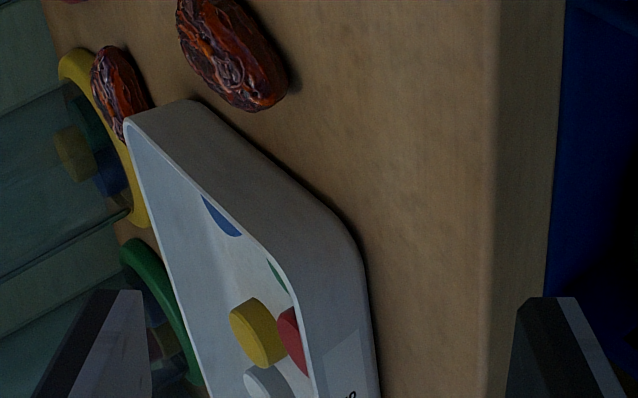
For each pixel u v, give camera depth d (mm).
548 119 216
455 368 276
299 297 274
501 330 256
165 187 374
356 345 305
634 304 984
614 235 1025
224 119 340
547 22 196
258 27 272
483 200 220
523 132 212
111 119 400
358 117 252
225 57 265
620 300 990
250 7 276
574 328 129
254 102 266
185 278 406
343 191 283
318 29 247
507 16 187
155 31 359
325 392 305
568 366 119
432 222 245
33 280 610
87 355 119
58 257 613
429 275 261
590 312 983
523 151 216
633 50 849
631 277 1013
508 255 237
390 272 282
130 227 574
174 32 341
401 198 254
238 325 399
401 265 274
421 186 241
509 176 218
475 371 266
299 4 249
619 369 1120
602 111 869
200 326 426
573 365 119
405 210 255
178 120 334
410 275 272
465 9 190
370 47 229
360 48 233
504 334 259
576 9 758
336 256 281
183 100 346
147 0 350
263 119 309
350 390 315
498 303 247
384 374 328
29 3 505
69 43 489
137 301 137
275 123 302
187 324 422
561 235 944
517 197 225
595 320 974
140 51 387
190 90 357
